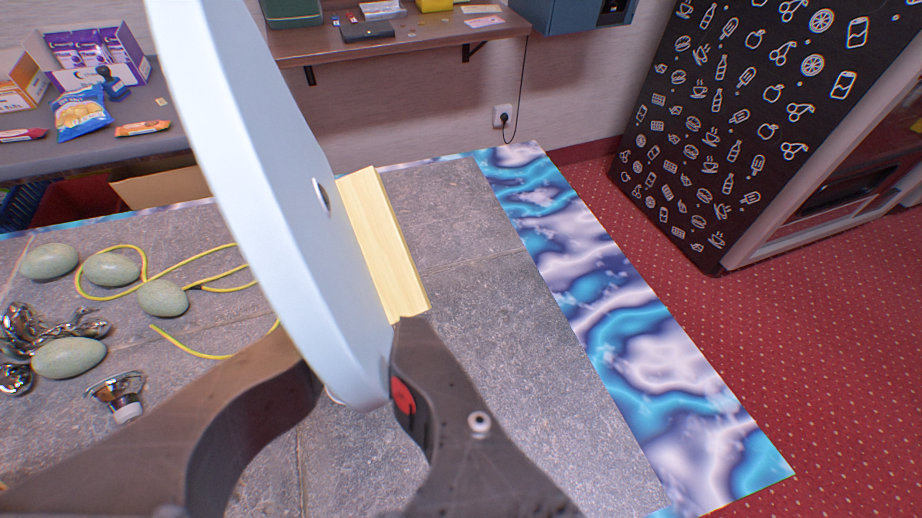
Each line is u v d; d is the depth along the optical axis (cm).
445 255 74.1
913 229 195.0
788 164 127.3
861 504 117.2
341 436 52.8
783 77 122.1
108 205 123.3
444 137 181.1
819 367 145.8
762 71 127.3
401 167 91.9
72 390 56.2
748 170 140.2
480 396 9.2
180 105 6.3
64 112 87.5
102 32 100.2
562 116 197.8
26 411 54.2
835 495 118.6
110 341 61.4
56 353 54.1
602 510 47.7
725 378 142.4
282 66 104.3
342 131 160.5
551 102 188.6
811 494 118.7
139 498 6.6
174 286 63.1
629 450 52.2
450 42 115.9
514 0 141.5
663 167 176.4
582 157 225.2
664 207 182.1
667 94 164.0
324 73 141.3
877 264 179.5
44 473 6.9
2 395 55.6
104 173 117.1
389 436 52.9
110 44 101.4
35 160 78.8
